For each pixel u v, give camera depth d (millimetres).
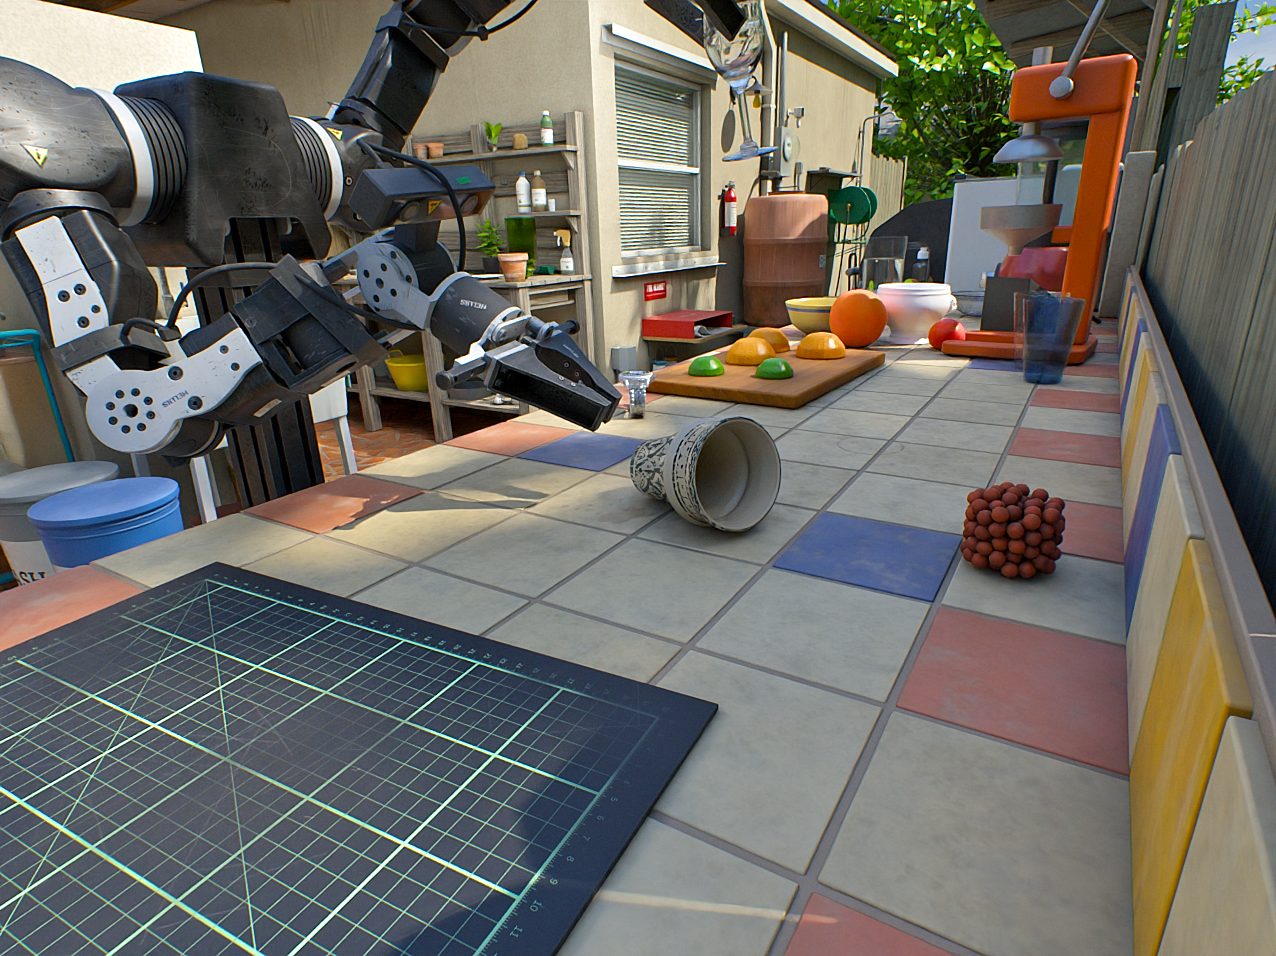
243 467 754
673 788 279
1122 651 358
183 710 328
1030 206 1040
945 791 273
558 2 3498
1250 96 525
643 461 547
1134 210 1434
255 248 681
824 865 244
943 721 313
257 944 218
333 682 345
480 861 245
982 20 8898
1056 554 429
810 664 355
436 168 536
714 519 498
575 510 559
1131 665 324
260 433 714
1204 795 168
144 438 509
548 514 552
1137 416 539
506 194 3977
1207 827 156
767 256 4892
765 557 470
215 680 350
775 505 557
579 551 487
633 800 269
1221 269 515
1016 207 1048
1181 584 238
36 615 423
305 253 741
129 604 425
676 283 4532
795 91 5650
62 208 515
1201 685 185
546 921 223
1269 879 117
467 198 555
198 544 516
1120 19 4646
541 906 228
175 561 489
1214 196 625
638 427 786
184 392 513
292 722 318
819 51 5942
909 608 404
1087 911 225
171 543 519
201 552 502
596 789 275
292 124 703
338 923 224
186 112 591
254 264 510
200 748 303
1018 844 249
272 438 723
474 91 3907
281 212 674
